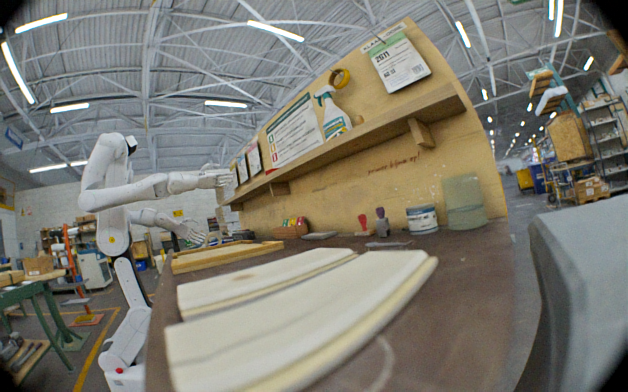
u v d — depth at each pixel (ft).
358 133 1.630
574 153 5.164
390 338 0.370
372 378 0.249
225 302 0.697
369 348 0.352
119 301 6.296
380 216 1.684
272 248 2.030
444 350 0.261
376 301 0.506
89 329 3.055
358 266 0.822
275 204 3.729
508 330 0.216
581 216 0.325
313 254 1.254
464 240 0.942
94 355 1.909
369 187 2.122
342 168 2.382
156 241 17.314
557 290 0.223
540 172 11.097
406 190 1.792
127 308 5.614
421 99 1.152
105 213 1.891
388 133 1.657
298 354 0.321
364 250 1.362
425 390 0.175
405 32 1.370
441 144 1.459
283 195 3.472
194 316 0.586
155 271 13.915
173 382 0.231
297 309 0.513
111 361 1.143
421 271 0.663
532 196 12.120
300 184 3.059
